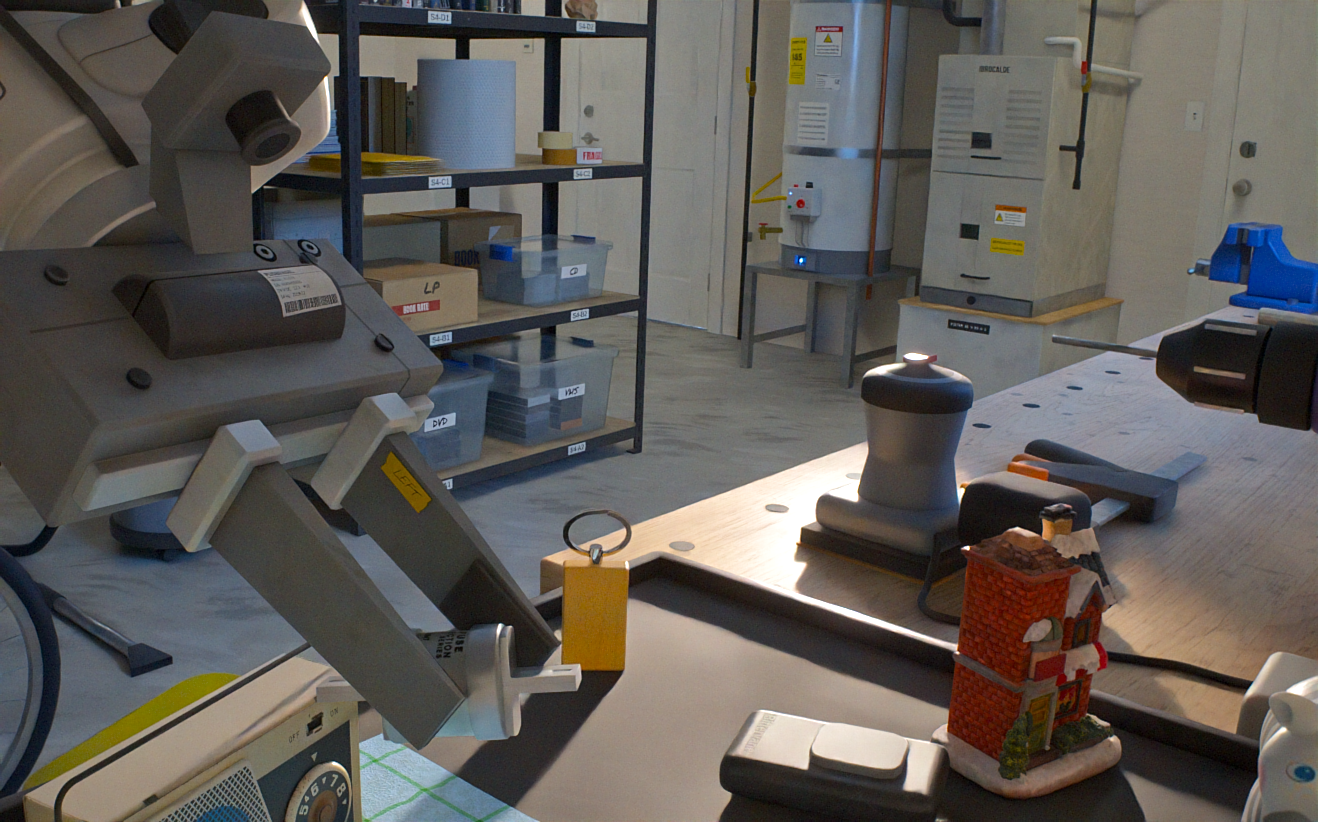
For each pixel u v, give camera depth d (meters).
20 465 0.298
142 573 3.237
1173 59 4.758
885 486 0.876
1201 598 0.826
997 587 0.473
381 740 0.506
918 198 5.613
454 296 3.671
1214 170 4.724
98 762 0.334
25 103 0.332
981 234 4.636
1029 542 0.467
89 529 3.539
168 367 0.312
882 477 0.878
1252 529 0.961
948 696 0.558
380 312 0.394
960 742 0.497
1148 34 4.803
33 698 2.018
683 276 6.606
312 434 0.348
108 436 0.286
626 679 0.570
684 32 6.305
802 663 0.589
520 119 7.173
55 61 0.333
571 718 0.534
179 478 0.313
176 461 0.307
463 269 3.711
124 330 0.312
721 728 0.528
